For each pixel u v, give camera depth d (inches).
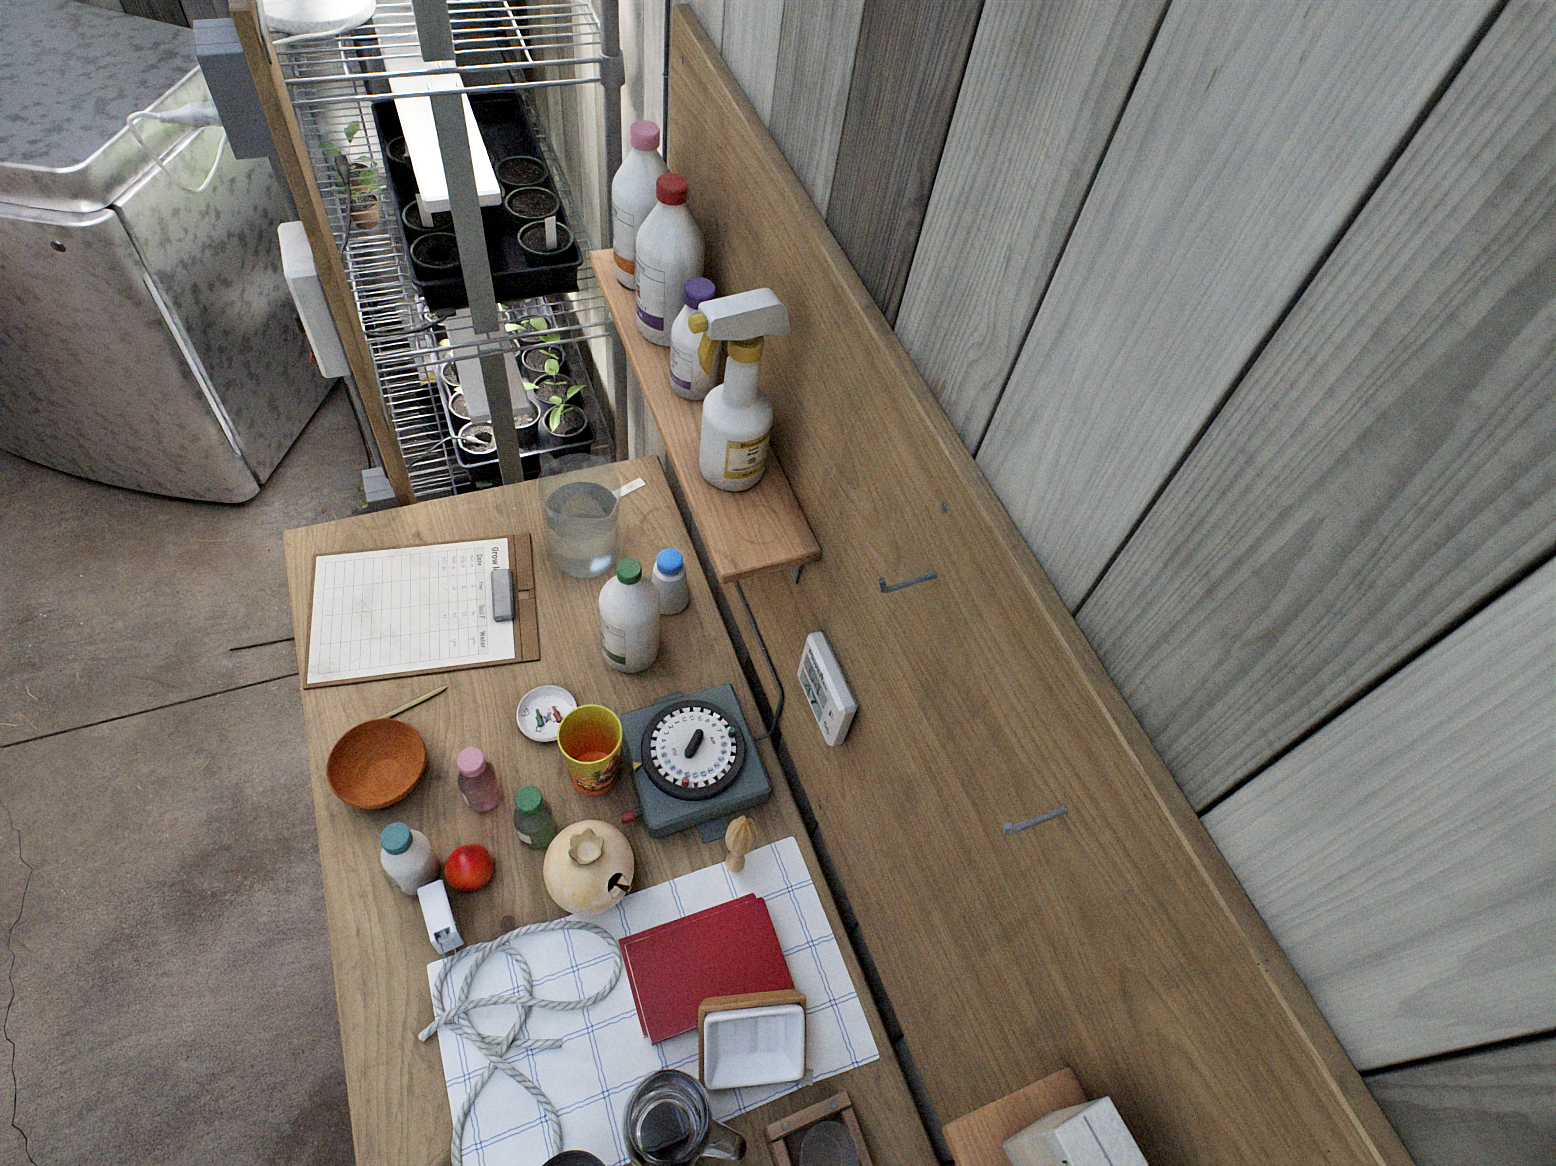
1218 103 16.22
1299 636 17.26
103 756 81.83
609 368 77.82
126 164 71.70
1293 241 15.48
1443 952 15.96
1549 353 12.33
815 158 31.73
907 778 35.07
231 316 86.92
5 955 72.32
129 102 72.84
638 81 49.76
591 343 83.59
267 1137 67.75
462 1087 41.26
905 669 32.87
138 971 72.77
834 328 31.79
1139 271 18.90
